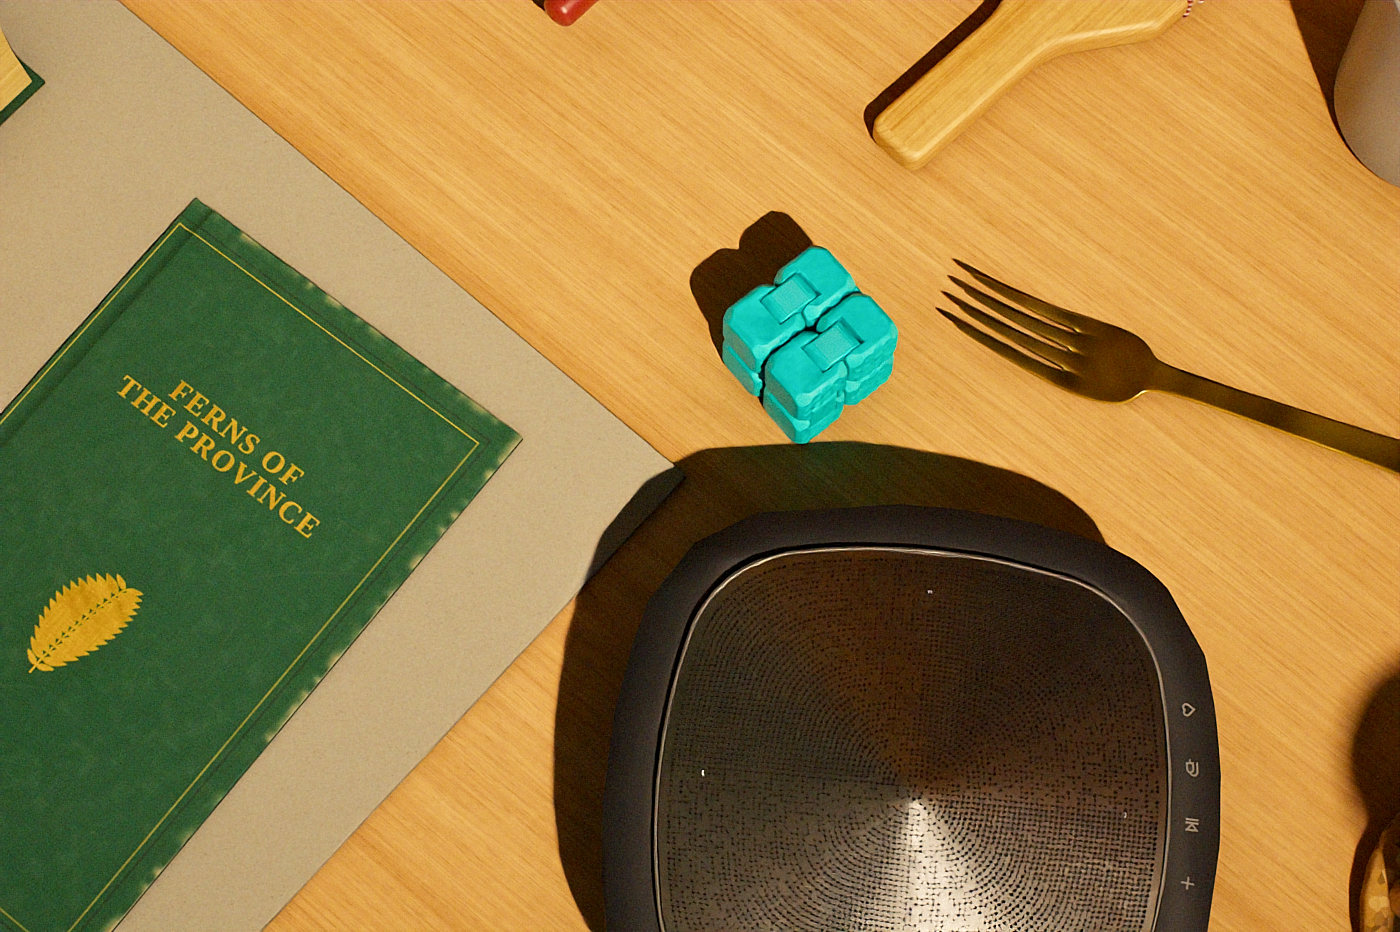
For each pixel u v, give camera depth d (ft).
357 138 3.017
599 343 2.928
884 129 2.965
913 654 2.609
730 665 2.599
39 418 2.889
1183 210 2.972
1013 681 2.586
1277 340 2.917
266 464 2.867
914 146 2.956
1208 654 2.798
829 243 2.965
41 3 3.072
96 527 2.846
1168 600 2.633
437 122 3.023
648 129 3.016
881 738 2.566
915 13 3.061
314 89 3.039
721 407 2.901
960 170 2.992
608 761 2.587
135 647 2.800
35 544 2.841
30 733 2.770
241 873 2.725
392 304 2.937
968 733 2.567
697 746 2.582
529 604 2.818
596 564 2.832
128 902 2.708
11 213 2.982
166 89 3.032
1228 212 2.970
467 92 3.035
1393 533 2.840
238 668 2.791
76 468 2.869
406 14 3.070
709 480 2.872
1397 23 2.737
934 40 3.049
